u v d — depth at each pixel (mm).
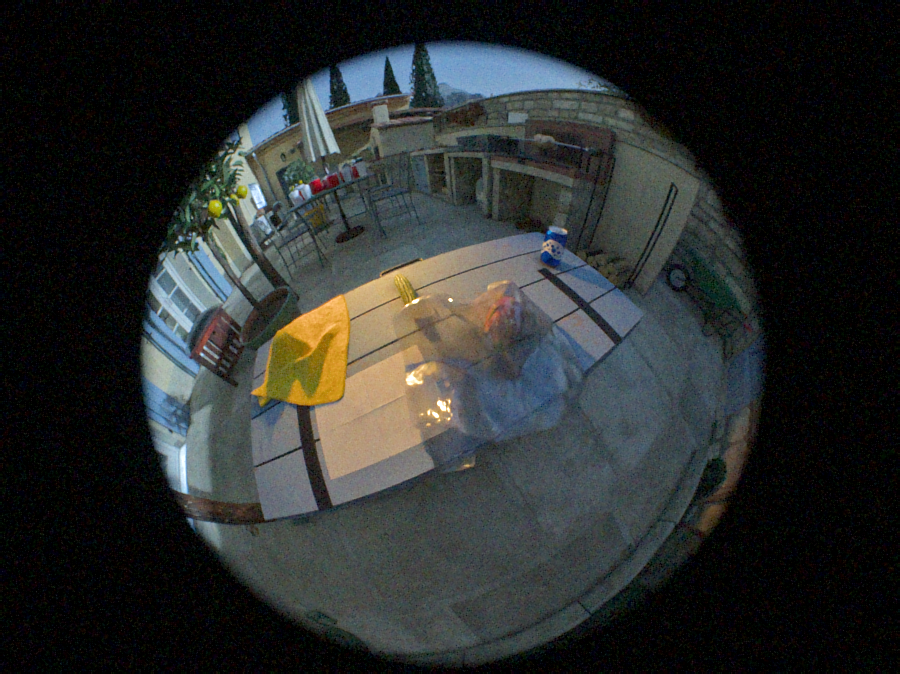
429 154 2056
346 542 517
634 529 406
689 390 697
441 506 624
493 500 624
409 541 541
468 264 525
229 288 2021
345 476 258
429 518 598
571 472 641
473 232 1721
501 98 1481
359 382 351
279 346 356
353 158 3748
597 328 381
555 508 570
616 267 1043
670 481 467
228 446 696
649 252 862
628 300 430
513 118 1610
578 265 517
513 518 574
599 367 881
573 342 366
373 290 496
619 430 694
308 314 443
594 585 294
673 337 931
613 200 958
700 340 885
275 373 354
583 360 342
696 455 446
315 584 335
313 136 780
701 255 812
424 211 2226
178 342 765
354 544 515
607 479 588
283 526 499
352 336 414
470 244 1578
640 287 1166
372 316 441
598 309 412
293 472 253
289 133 1758
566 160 1006
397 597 372
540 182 1494
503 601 349
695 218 649
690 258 990
